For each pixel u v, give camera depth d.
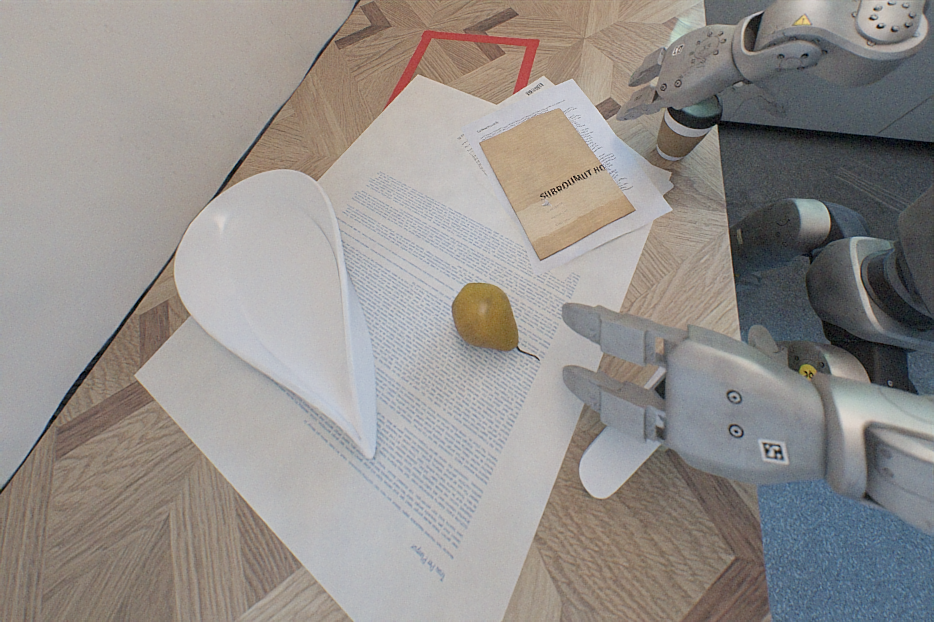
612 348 0.246
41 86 0.332
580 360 0.358
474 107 0.555
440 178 0.489
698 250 0.409
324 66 0.638
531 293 0.397
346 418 0.316
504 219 0.448
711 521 0.290
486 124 0.533
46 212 0.345
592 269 0.406
